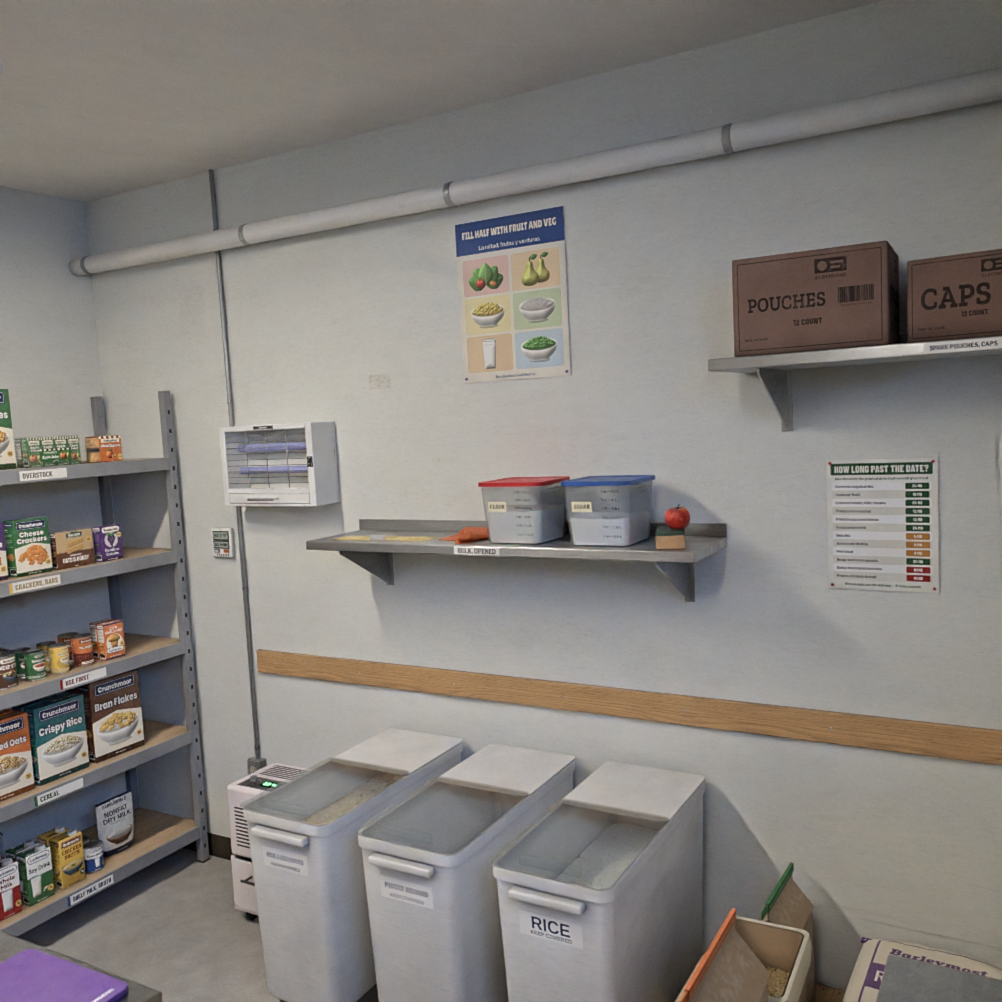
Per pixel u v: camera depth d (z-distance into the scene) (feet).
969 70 7.481
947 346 6.789
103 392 13.136
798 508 8.505
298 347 11.270
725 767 9.118
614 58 8.654
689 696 9.184
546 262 9.491
